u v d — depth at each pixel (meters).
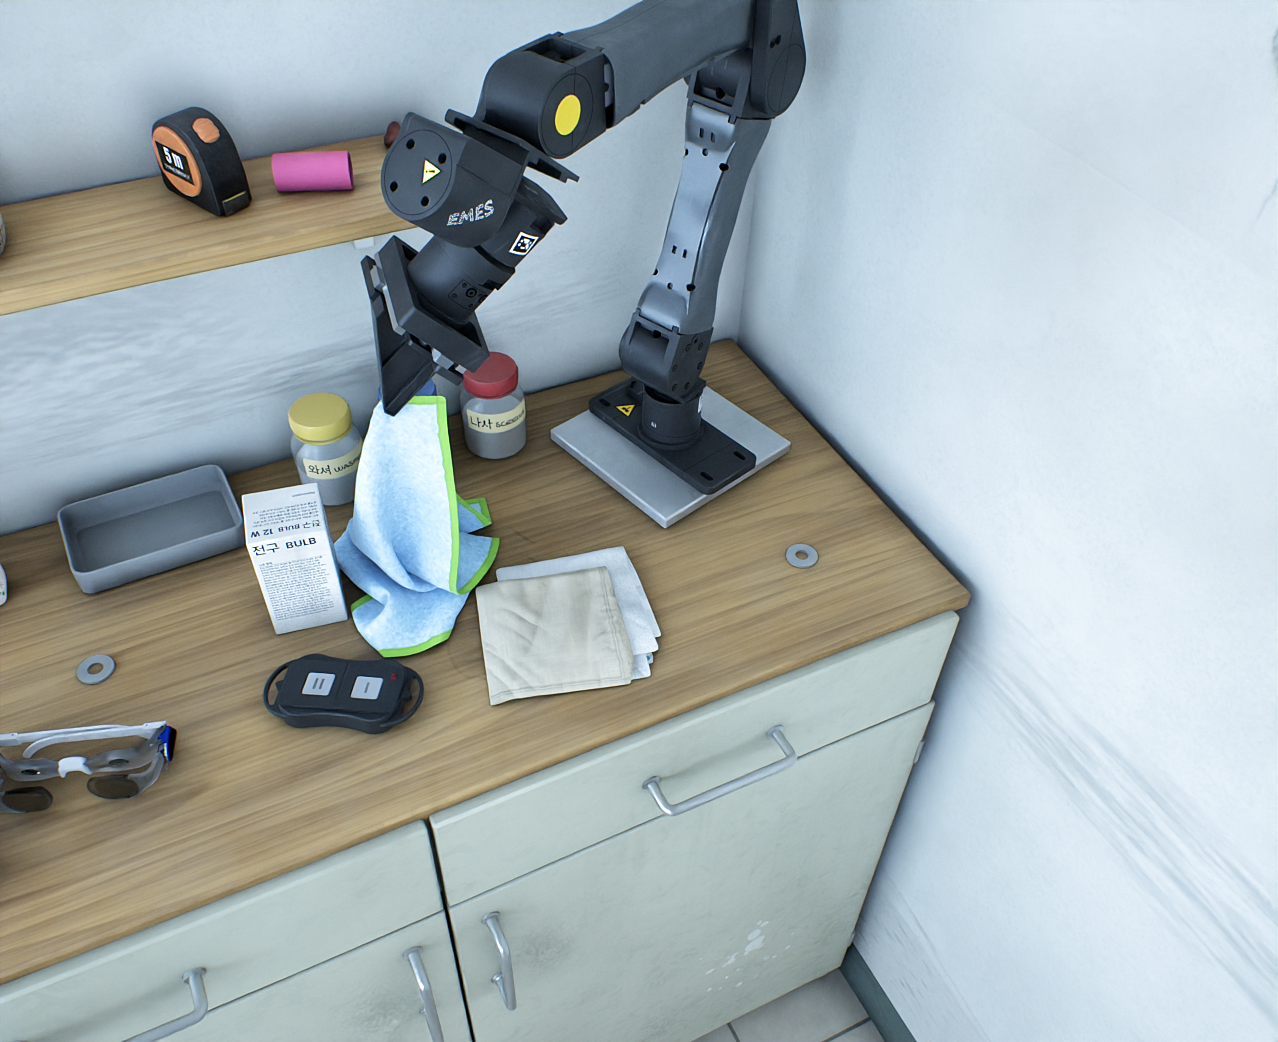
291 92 0.915
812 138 1.069
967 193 0.899
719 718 0.955
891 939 1.460
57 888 0.814
